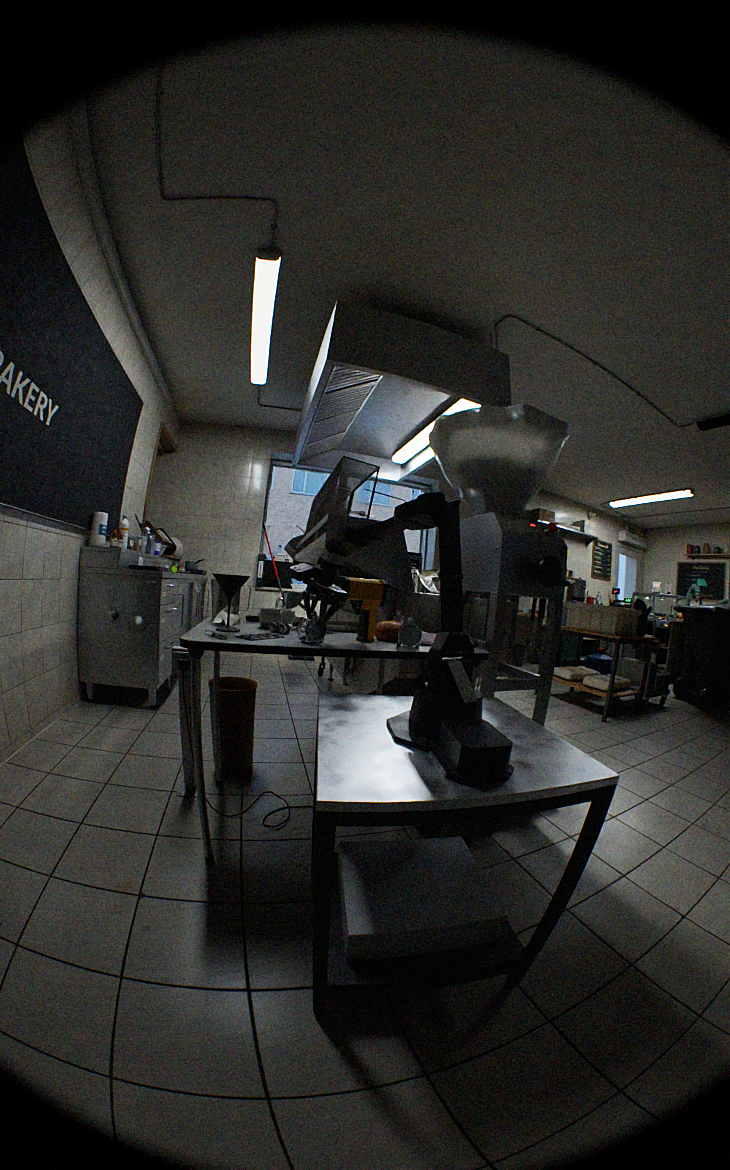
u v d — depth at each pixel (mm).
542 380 2365
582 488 4713
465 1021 404
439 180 779
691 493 3509
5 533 1020
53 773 1061
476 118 369
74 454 1476
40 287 625
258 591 4061
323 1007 420
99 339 1304
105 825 896
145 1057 185
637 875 801
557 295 1403
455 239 1161
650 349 1550
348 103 343
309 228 1140
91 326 1164
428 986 444
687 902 586
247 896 779
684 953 396
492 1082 218
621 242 826
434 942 520
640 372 1837
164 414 2928
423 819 408
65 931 418
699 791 1241
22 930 335
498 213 921
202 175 656
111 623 1901
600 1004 356
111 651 1910
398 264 1411
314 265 1437
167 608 2175
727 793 1139
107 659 1904
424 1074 266
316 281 1580
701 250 578
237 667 3466
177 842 938
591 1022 311
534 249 1102
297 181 807
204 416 3526
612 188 517
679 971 344
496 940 546
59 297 785
